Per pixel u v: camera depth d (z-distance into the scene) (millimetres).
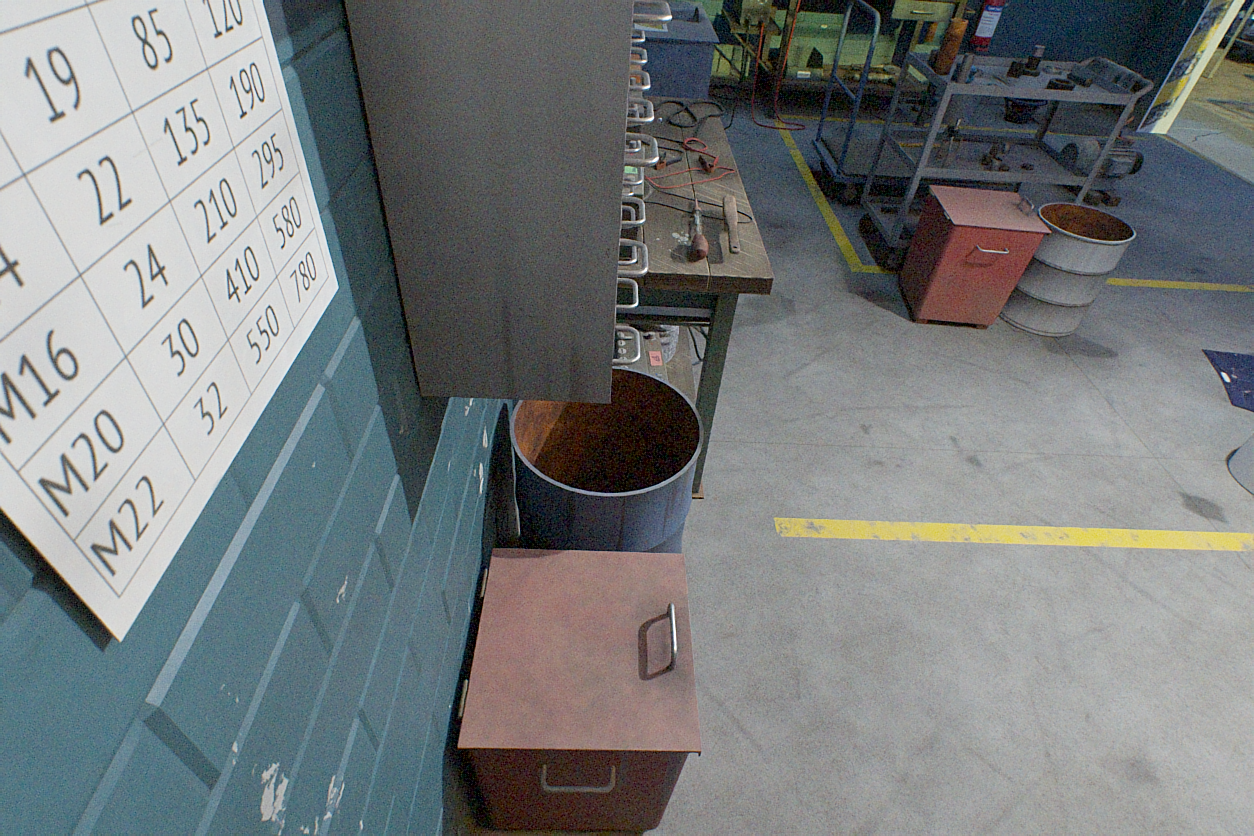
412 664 796
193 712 352
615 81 543
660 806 1214
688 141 2092
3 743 240
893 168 3692
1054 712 1588
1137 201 4074
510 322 702
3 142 223
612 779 1050
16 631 244
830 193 3874
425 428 808
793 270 3150
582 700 1059
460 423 1018
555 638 1136
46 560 249
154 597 320
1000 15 5053
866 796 1422
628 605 1193
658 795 1170
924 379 2561
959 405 2453
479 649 1113
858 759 1478
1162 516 2094
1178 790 1471
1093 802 1441
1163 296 3181
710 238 1597
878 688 1606
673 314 1666
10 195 227
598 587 1218
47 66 239
